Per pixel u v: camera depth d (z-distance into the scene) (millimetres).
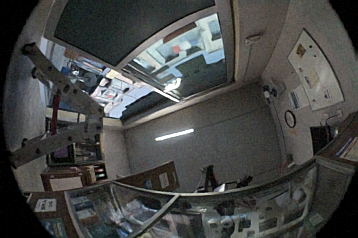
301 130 831
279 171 1461
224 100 2331
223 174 2034
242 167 1889
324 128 313
